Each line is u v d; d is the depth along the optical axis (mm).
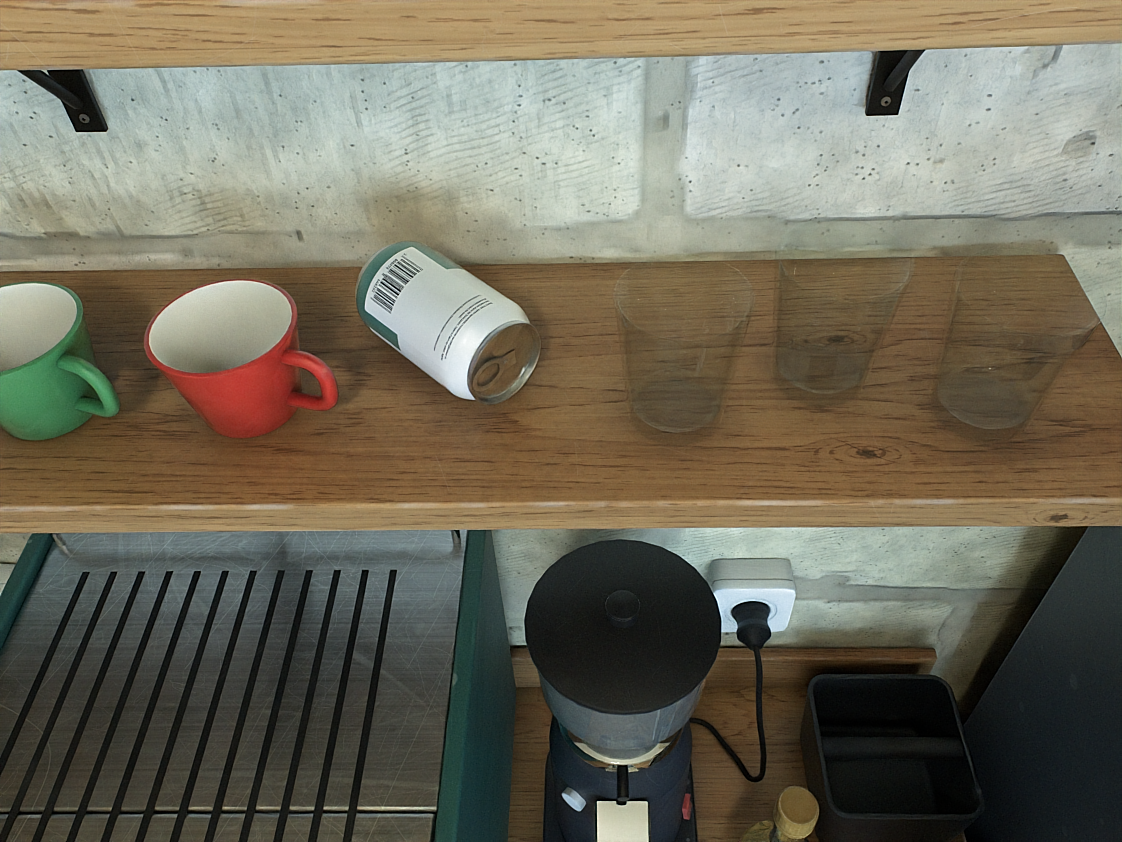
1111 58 557
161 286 663
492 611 847
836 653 1056
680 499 519
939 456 534
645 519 528
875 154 608
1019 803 908
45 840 651
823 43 325
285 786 670
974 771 922
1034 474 523
